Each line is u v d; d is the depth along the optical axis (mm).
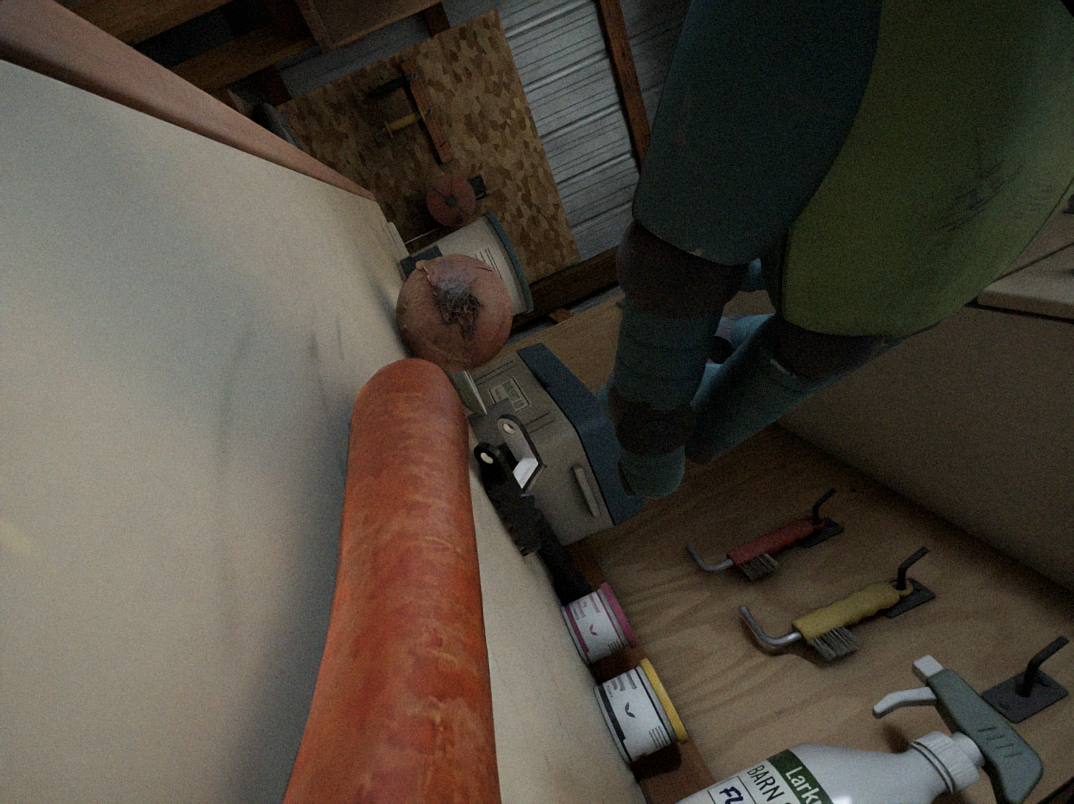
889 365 557
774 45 52
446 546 66
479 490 329
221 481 62
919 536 580
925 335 496
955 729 344
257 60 1749
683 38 62
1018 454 460
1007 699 422
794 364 83
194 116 117
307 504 81
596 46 2182
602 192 2440
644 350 89
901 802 310
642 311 85
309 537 77
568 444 603
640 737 422
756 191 62
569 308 2505
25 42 64
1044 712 406
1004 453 473
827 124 55
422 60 2024
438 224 2291
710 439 114
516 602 255
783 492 718
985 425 479
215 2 1291
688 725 504
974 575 520
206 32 1896
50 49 69
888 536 595
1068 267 406
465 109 2126
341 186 381
